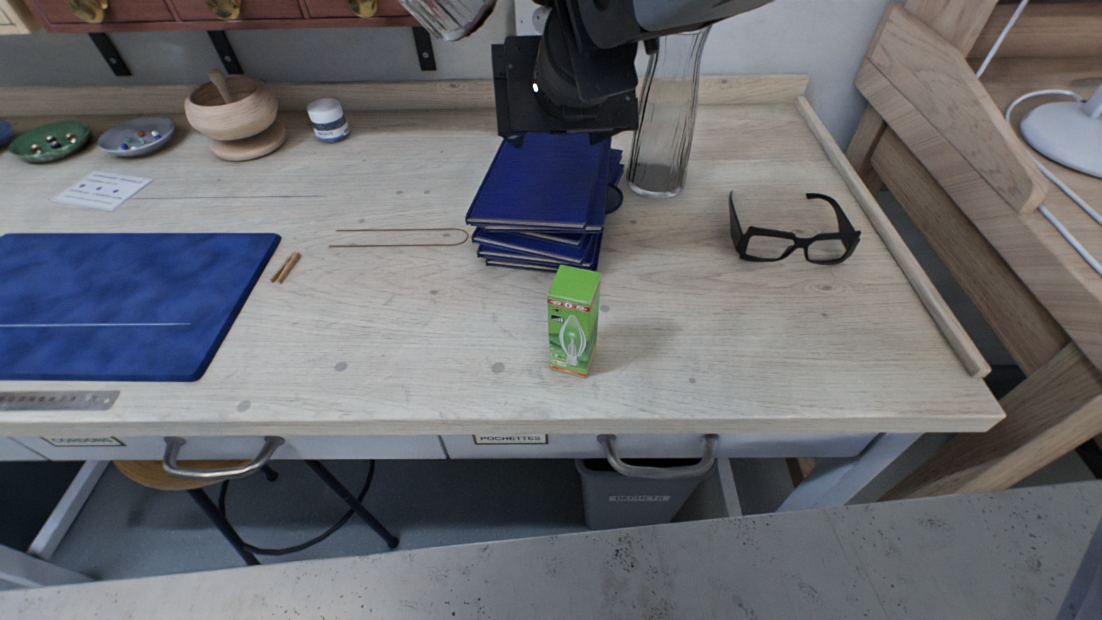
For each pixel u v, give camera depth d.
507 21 0.763
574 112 0.374
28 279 0.584
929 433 1.370
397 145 0.776
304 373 0.498
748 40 0.782
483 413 0.464
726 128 0.791
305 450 0.568
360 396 0.479
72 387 0.492
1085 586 0.138
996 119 0.560
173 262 0.598
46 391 0.489
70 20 0.587
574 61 0.311
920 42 0.670
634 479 0.904
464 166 0.734
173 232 0.647
